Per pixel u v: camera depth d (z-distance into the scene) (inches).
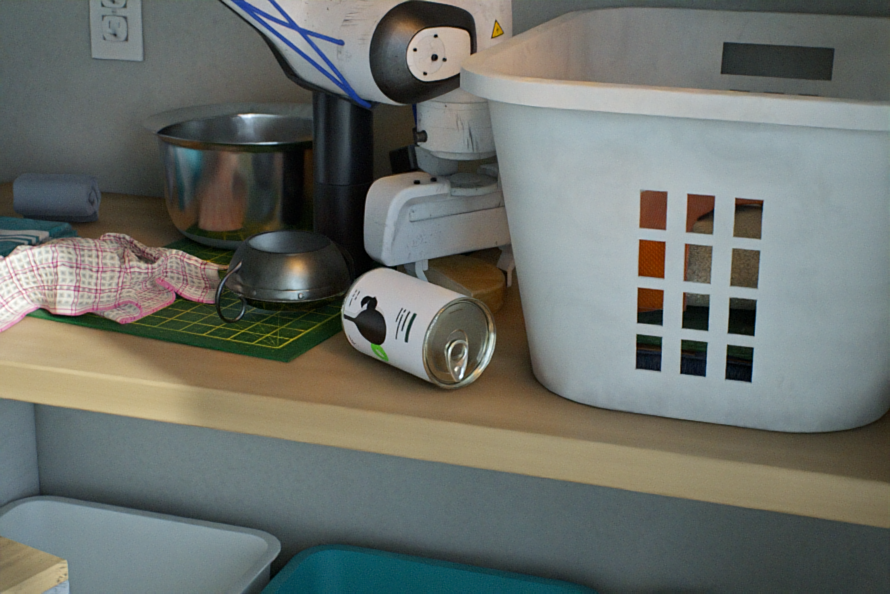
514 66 48.34
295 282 51.91
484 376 48.56
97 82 71.30
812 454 42.78
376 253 53.88
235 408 46.93
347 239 57.78
